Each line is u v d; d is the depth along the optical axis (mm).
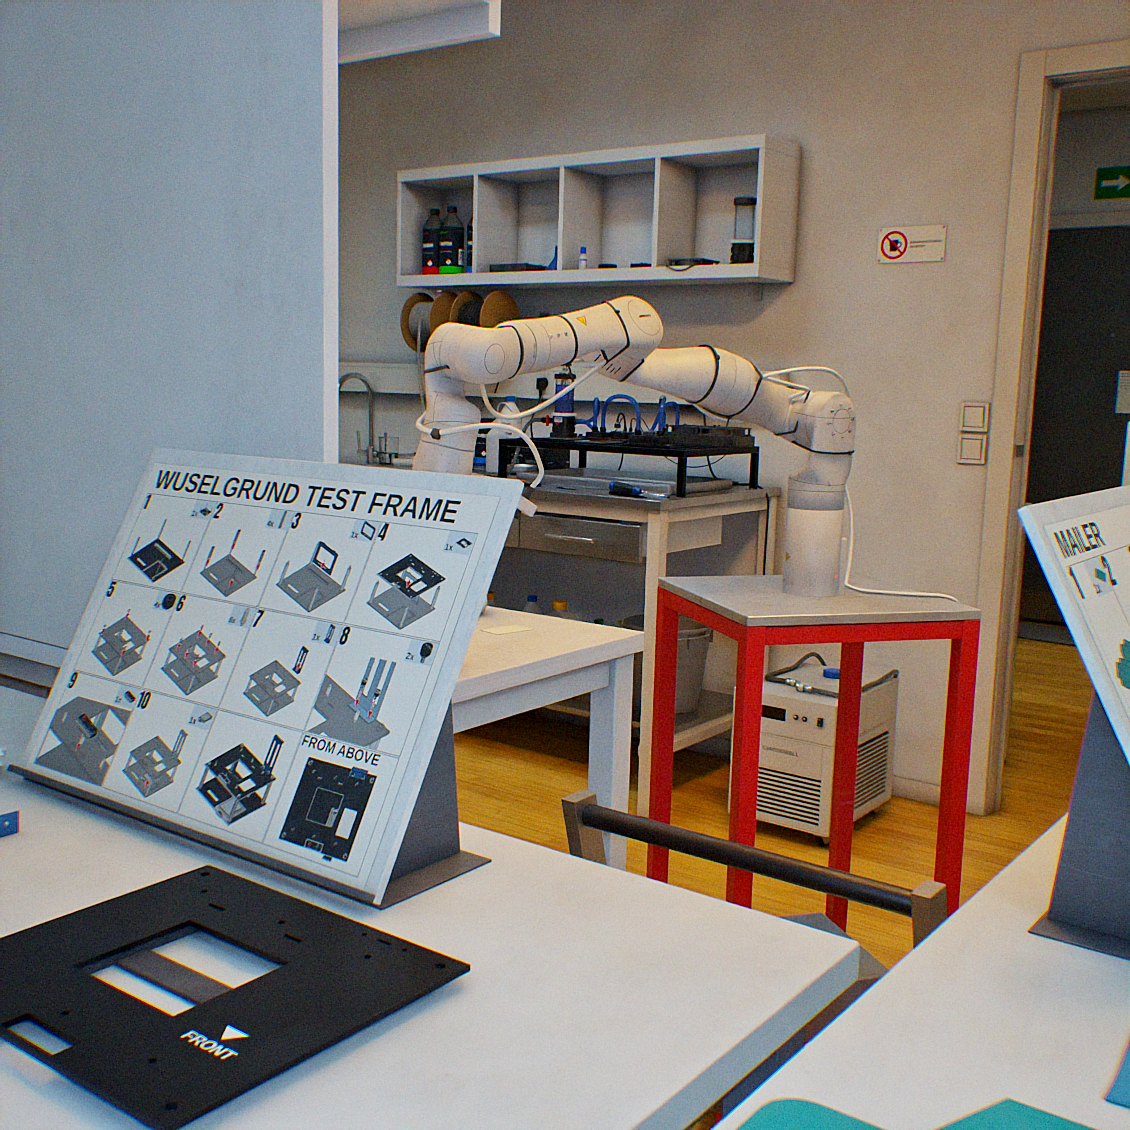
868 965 2168
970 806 3719
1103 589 903
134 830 1029
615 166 4038
